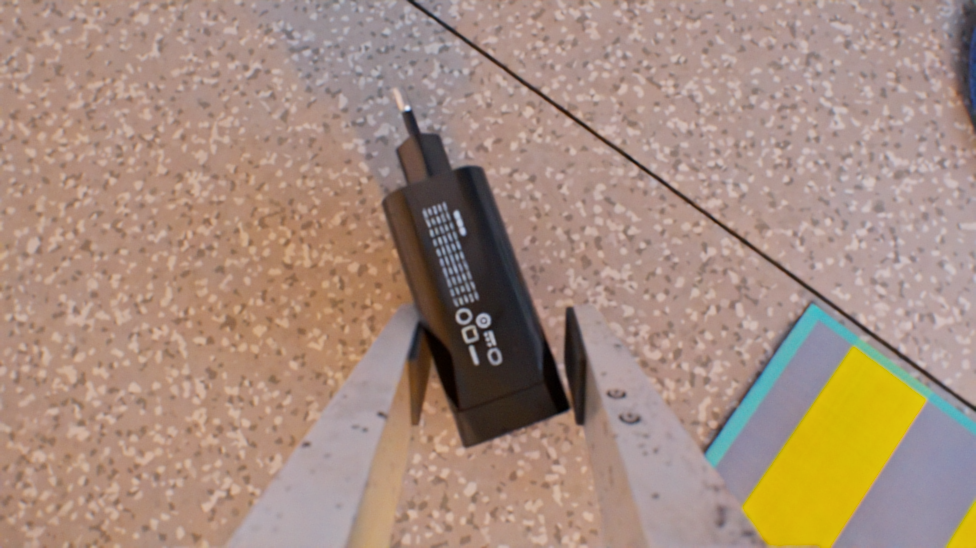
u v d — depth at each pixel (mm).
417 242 168
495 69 240
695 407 215
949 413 213
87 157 236
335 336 222
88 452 215
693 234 227
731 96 237
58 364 221
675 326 221
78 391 219
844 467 210
